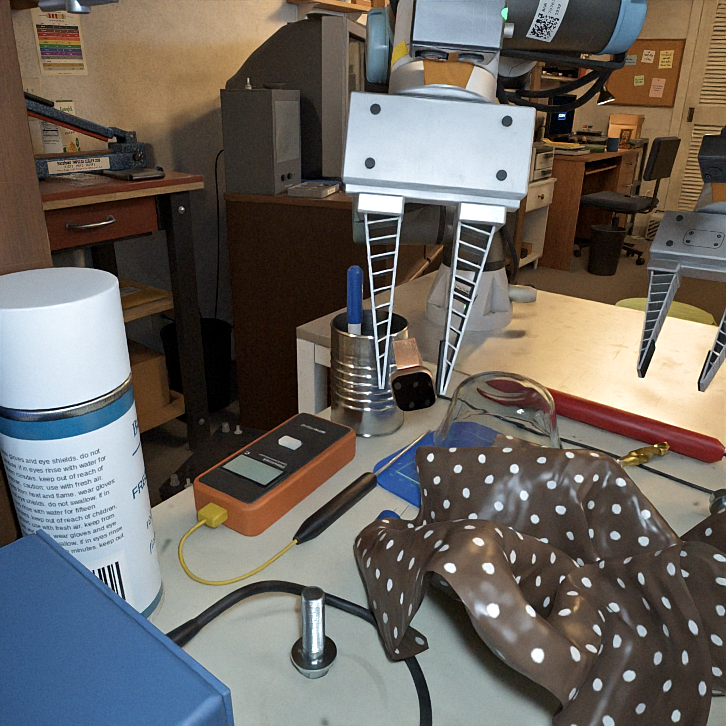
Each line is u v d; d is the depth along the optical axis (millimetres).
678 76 4731
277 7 2353
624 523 351
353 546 406
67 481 281
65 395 266
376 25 605
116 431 291
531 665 228
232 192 1783
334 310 1822
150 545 333
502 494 355
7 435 273
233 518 410
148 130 2054
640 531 345
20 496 288
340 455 480
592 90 518
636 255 4619
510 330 869
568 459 354
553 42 442
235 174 1758
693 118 4798
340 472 485
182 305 1777
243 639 334
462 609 357
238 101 1673
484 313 859
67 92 1805
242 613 351
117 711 175
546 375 731
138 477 314
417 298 994
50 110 1517
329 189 1762
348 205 1679
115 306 279
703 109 4738
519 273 4061
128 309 1735
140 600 330
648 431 523
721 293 3759
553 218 4083
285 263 1813
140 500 317
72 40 1774
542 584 311
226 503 409
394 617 294
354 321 516
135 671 187
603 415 545
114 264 2017
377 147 350
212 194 2341
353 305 510
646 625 280
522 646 230
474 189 349
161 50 2013
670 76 4768
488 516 354
